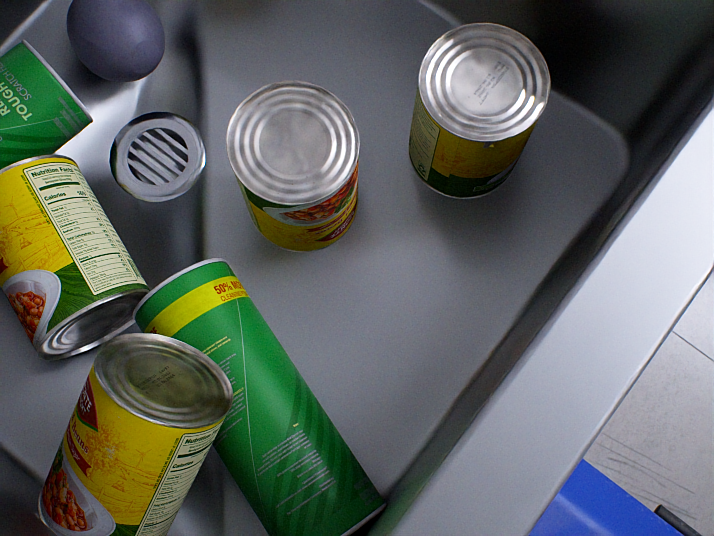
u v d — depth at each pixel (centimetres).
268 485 49.0
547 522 58.5
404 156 60.4
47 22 62.6
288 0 63.2
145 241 58.8
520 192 59.9
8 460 54.5
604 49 54.2
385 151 60.5
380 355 57.1
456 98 50.7
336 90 61.5
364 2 63.2
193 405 46.0
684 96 50.7
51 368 56.7
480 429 36.3
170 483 46.2
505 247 58.9
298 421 49.9
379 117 61.1
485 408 36.6
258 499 49.6
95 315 52.5
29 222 51.3
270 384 50.3
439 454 39.1
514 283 58.3
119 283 51.6
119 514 46.2
